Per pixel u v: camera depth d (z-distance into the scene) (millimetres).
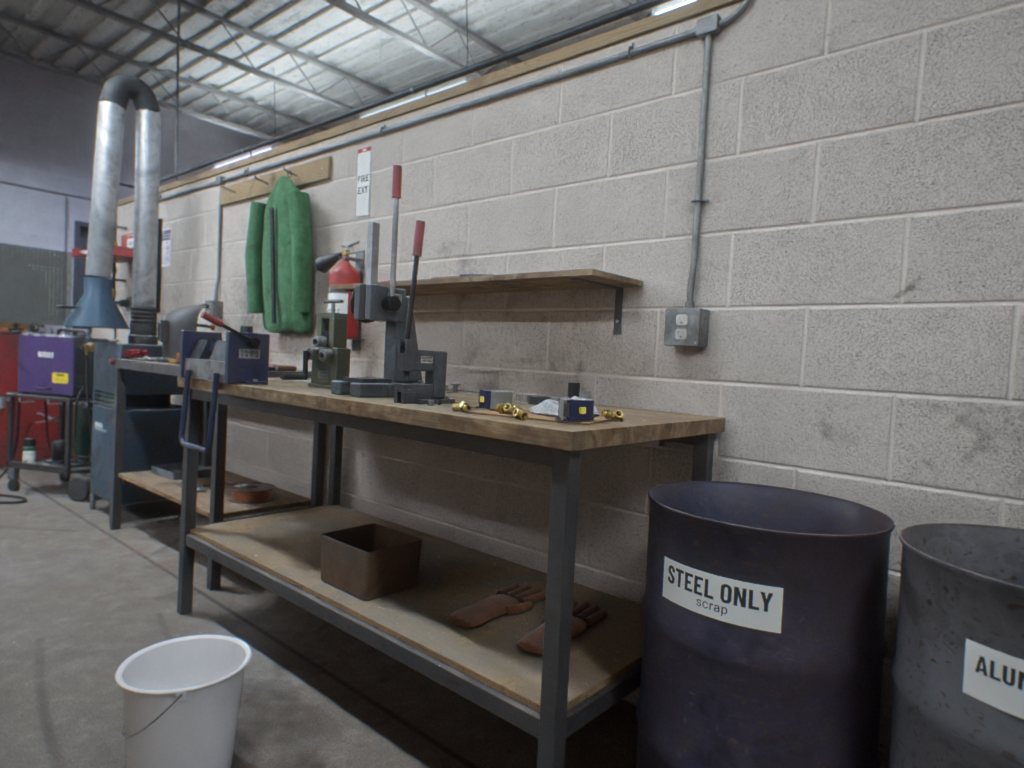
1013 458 1336
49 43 5875
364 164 2814
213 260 3786
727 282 1735
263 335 2163
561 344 2099
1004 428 1345
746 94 1705
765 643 1146
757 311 1680
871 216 1510
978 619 950
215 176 3774
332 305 2098
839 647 1143
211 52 5142
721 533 1179
